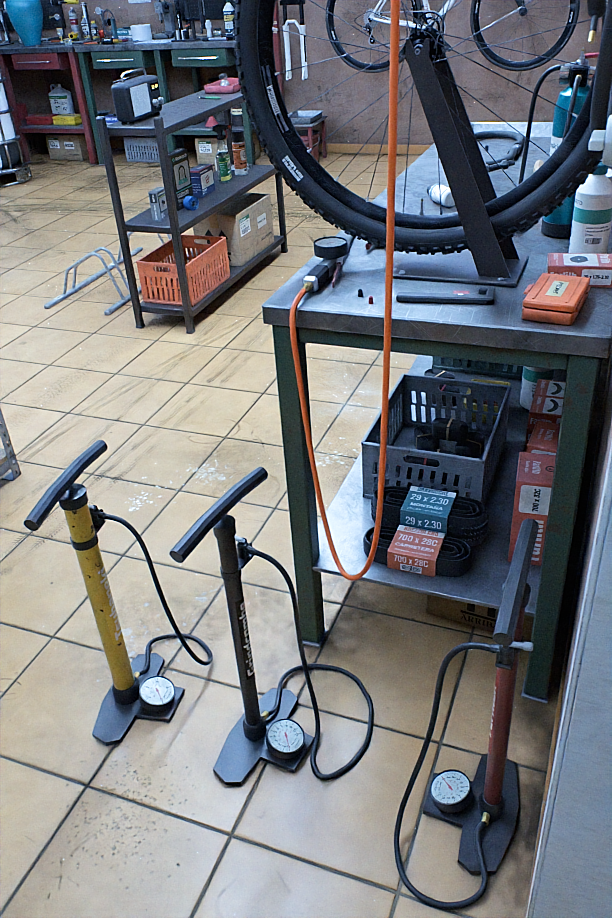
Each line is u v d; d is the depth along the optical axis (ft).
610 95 3.798
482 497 6.234
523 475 5.482
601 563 2.524
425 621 6.564
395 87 3.270
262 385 10.278
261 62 4.823
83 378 10.785
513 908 4.596
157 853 5.016
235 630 5.058
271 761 5.483
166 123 10.541
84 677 6.286
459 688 5.958
